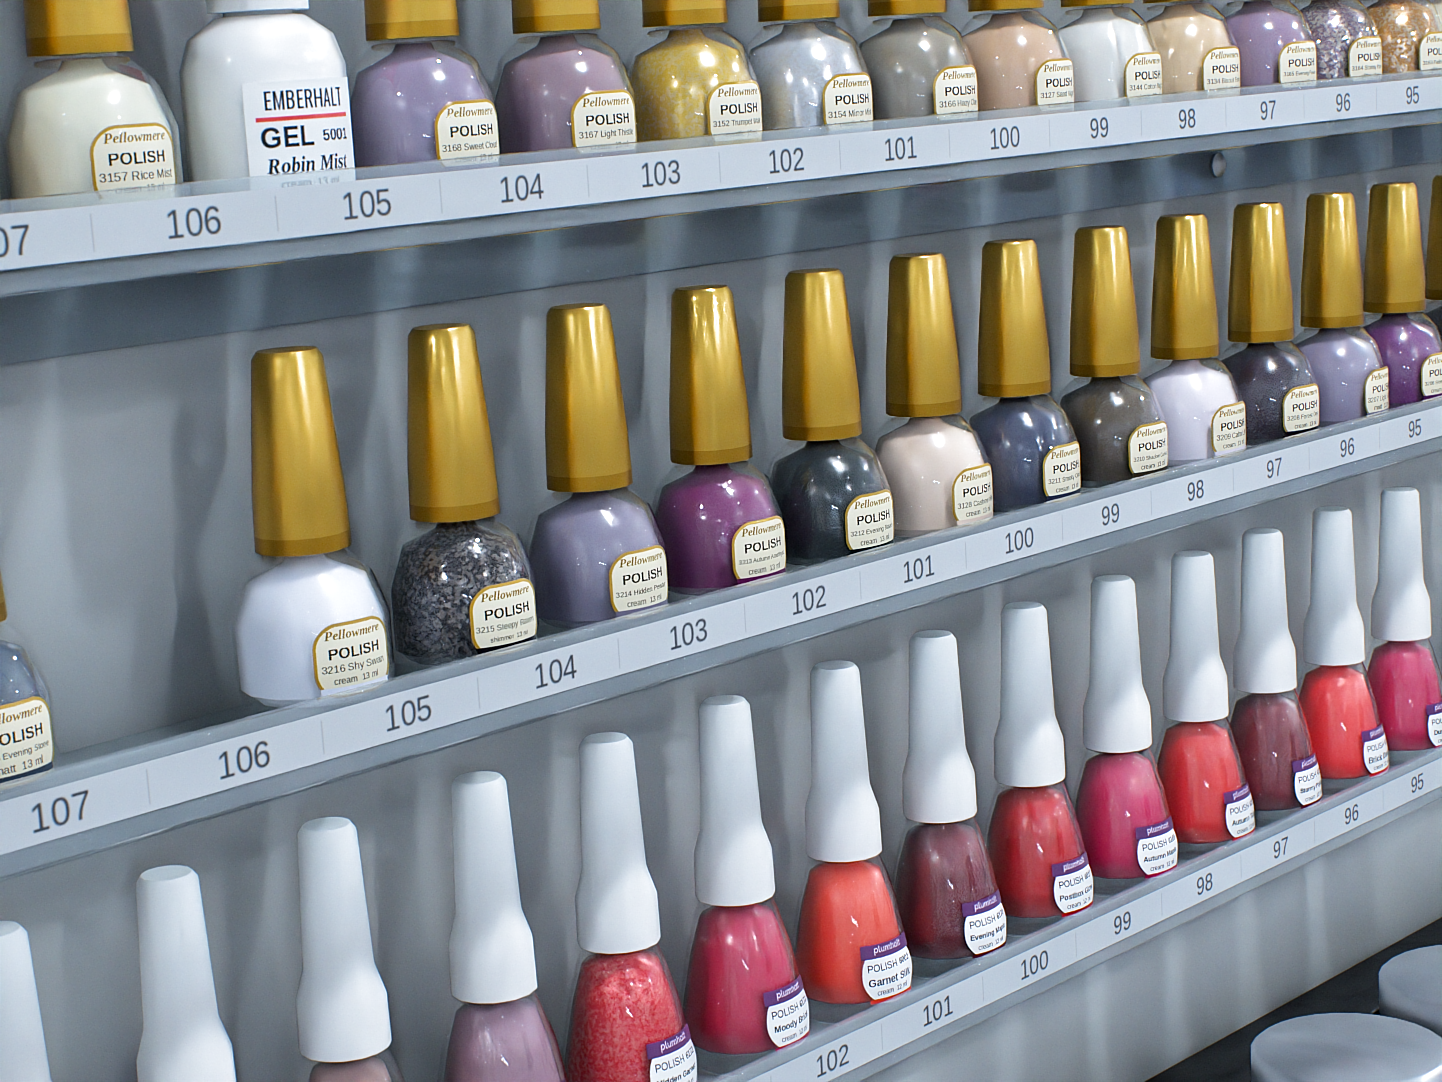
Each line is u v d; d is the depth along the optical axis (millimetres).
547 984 577
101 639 486
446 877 553
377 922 540
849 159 551
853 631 642
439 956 553
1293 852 707
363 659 482
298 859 499
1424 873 864
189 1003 472
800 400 583
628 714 588
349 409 523
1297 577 790
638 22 571
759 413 610
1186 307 685
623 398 578
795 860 634
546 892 574
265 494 480
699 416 557
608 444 532
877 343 639
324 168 470
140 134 438
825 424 582
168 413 492
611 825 547
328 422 482
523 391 556
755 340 607
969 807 630
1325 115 685
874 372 639
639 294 579
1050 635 701
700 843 579
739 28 594
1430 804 863
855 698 600
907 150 564
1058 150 603
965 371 665
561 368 530
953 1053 687
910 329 608
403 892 545
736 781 573
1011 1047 705
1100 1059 736
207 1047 474
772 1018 576
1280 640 730
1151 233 719
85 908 488
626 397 579
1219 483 664
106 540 485
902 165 563
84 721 485
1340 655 757
